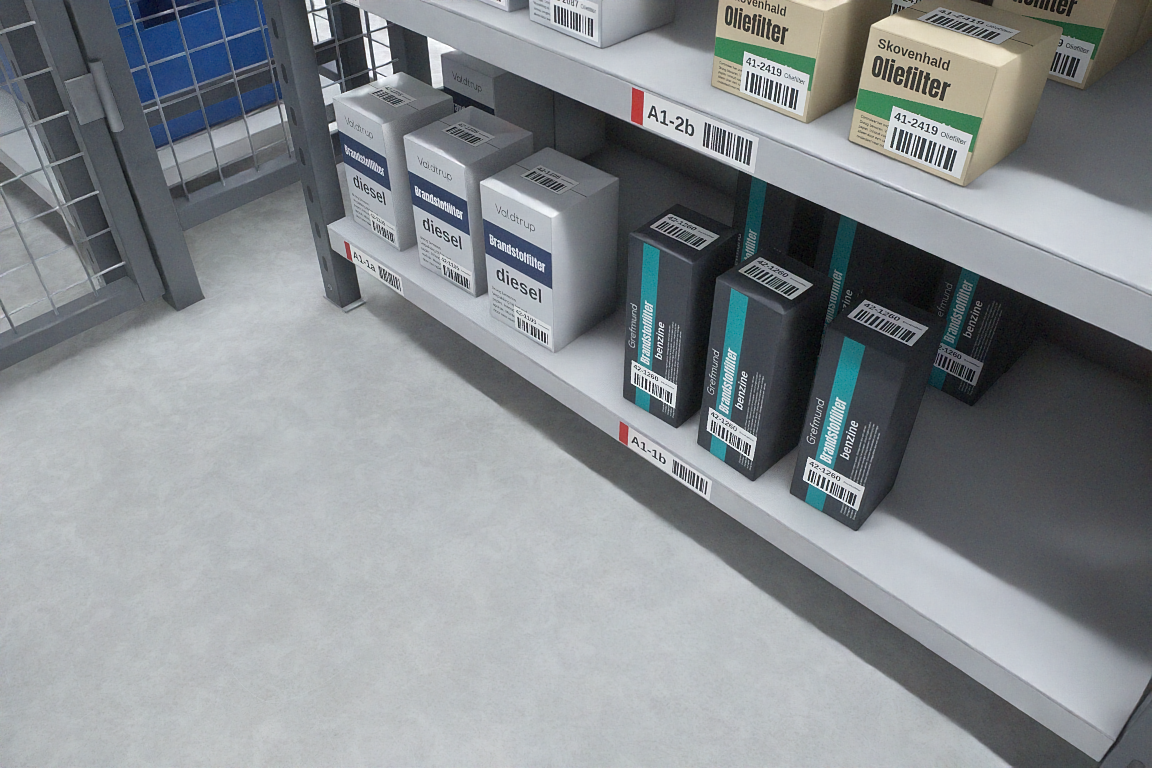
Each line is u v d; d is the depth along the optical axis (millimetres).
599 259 936
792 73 602
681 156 1211
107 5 980
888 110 565
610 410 892
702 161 1190
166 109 1178
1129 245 510
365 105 1015
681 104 644
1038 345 962
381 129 987
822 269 855
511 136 961
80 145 1049
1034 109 577
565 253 887
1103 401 900
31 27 1008
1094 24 627
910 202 555
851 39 601
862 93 573
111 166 1068
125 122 1053
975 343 856
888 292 844
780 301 712
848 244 820
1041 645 700
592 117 1227
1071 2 631
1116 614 720
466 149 941
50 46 961
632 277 805
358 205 1110
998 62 508
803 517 794
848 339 682
